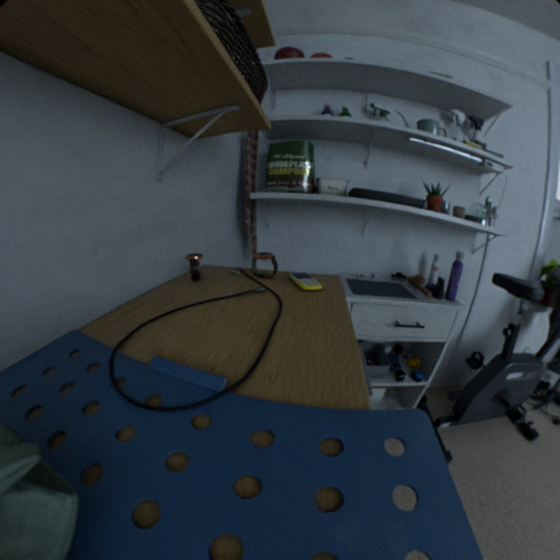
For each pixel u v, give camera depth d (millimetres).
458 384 1031
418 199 630
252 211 852
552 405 566
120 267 323
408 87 540
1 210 97
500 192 653
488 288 828
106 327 232
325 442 119
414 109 645
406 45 506
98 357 166
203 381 165
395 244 893
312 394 168
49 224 165
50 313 177
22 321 134
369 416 135
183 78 193
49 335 173
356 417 135
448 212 699
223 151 657
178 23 95
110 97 183
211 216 670
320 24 534
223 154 663
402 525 51
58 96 113
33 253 147
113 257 302
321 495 79
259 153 874
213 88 235
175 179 445
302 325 291
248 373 187
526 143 502
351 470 92
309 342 251
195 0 168
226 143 664
